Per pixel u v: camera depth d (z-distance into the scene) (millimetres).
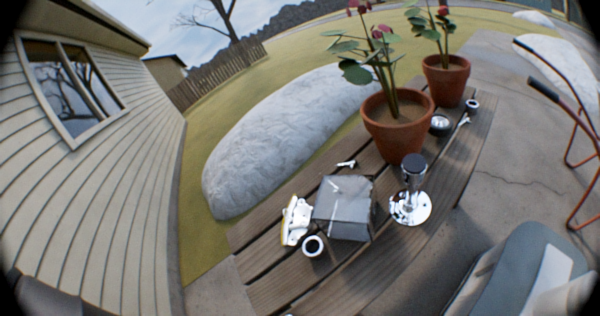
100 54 1277
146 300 584
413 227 236
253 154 1282
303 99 1548
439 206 235
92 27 841
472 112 305
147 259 826
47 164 339
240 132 1438
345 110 1483
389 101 264
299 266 269
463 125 307
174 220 1438
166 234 1197
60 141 487
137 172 1318
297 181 410
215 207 1247
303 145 1323
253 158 1269
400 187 292
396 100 276
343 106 1482
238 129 1499
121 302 429
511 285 182
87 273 348
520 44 336
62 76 910
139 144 1600
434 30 257
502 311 155
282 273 270
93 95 1420
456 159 270
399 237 236
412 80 509
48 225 241
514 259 218
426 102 261
